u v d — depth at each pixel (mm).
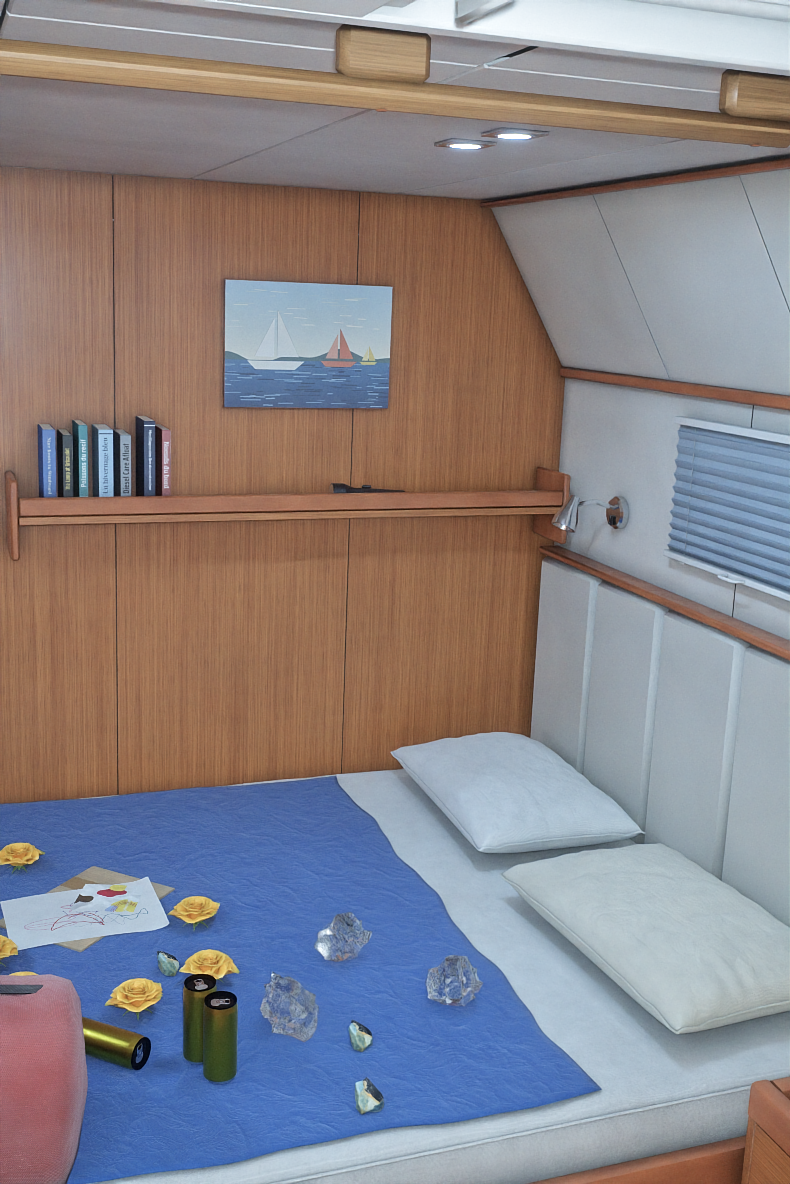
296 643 3270
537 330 3310
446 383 3255
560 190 2841
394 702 3402
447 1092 1985
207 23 1236
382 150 2220
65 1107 1692
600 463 3207
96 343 2939
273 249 3031
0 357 2874
